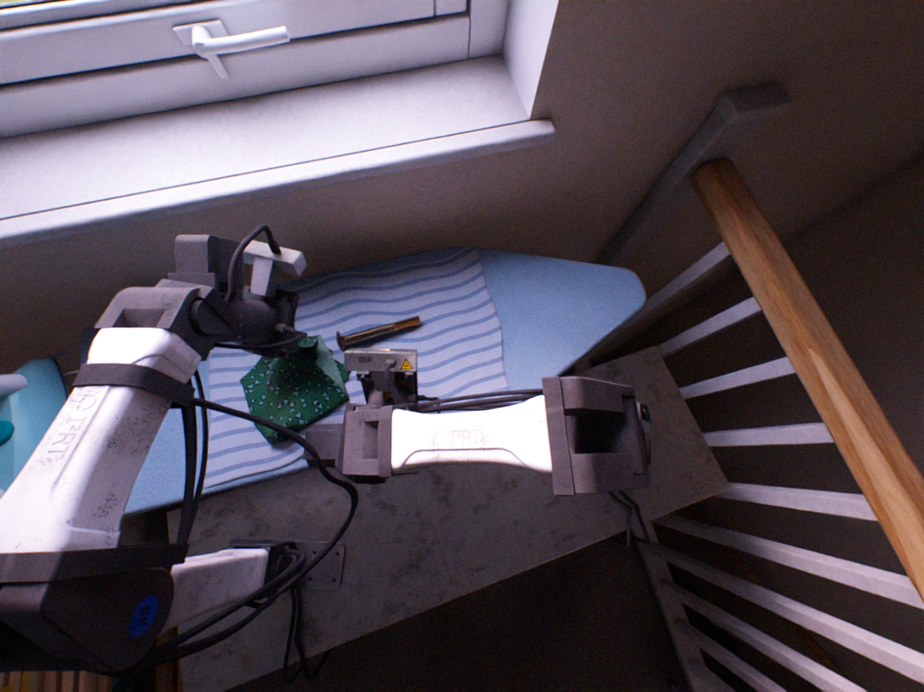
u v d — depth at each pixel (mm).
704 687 1219
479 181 677
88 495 249
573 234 960
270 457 621
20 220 503
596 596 1325
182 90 544
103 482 261
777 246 652
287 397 640
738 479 1978
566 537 629
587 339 695
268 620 587
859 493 1402
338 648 1267
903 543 533
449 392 660
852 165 988
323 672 1246
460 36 570
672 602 1293
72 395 278
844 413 571
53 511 232
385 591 601
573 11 438
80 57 484
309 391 645
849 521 1462
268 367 665
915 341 1141
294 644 578
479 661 1261
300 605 584
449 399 418
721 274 1666
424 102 579
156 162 536
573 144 648
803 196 1096
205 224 609
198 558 383
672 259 1323
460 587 605
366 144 552
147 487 605
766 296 649
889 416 1251
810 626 738
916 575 526
